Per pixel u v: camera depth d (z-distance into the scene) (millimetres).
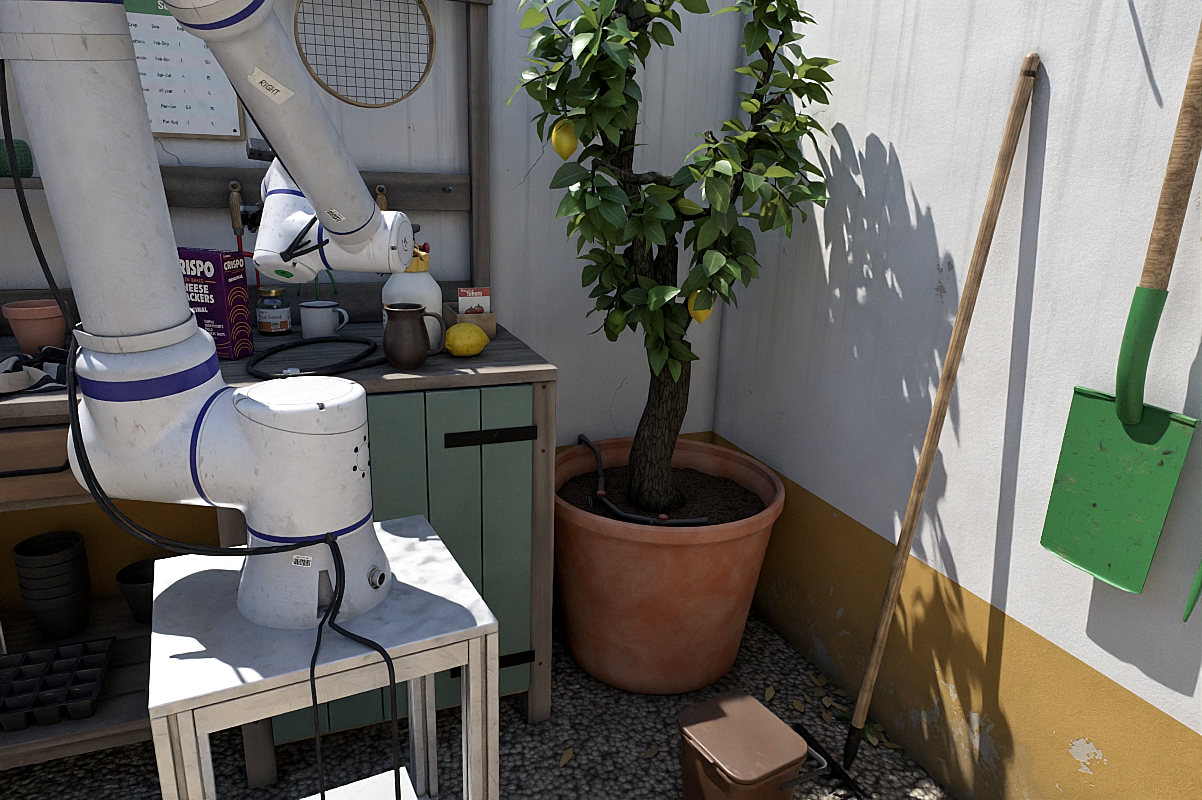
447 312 1894
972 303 1426
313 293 1911
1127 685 1277
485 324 1828
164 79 1694
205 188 1759
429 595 1062
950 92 1520
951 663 1628
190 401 959
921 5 1571
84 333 913
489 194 2032
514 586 1680
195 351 956
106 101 819
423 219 1989
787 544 2153
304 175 1068
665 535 1720
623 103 1527
